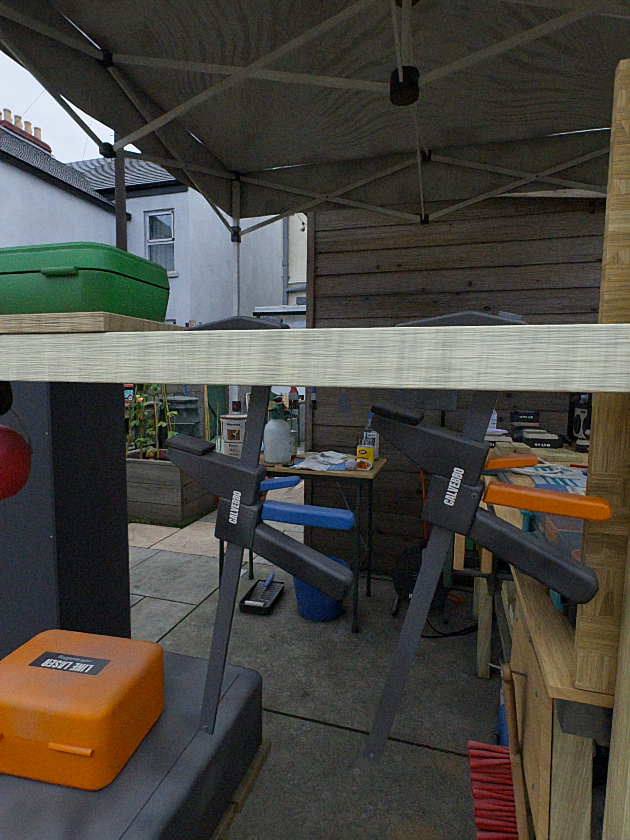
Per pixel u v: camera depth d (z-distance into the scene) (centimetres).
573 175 206.2
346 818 120.6
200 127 207.1
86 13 141.4
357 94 195.8
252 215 250.7
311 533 278.1
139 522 359.6
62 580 133.9
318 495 274.6
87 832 54.6
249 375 39.8
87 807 57.7
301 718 156.3
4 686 62.7
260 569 275.2
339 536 273.2
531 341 33.3
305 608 218.6
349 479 202.6
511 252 233.5
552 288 230.3
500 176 214.2
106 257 46.5
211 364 40.7
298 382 38.6
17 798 58.8
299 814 121.6
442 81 185.5
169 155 195.7
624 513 39.0
